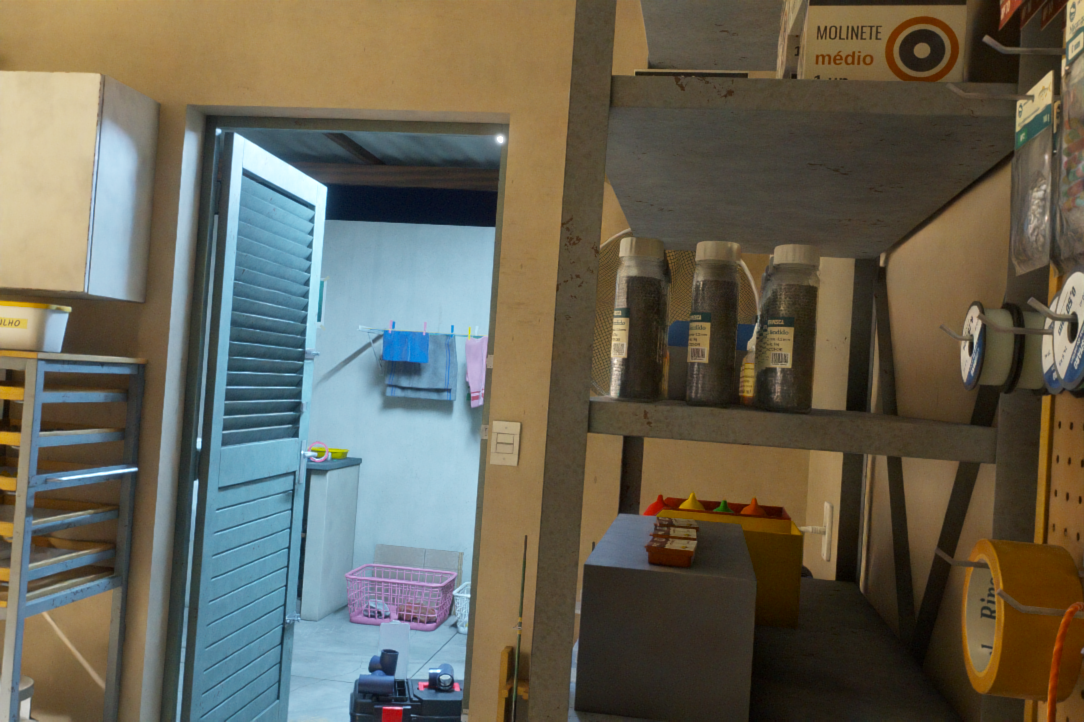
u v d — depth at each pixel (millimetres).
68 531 3020
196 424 3113
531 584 2799
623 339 947
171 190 3004
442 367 5928
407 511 6102
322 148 6030
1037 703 771
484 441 2953
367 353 6173
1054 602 636
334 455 5962
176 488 3089
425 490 6089
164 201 3007
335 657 4952
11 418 3061
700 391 935
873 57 922
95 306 3030
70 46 3071
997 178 1060
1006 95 739
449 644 5335
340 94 2932
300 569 5746
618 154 1075
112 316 3020
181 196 3008
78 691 2998
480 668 2814
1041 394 700
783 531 1483
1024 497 826
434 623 5594
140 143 2924
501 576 2813
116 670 2940
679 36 1619
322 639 5262
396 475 6119
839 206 1277
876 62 921
